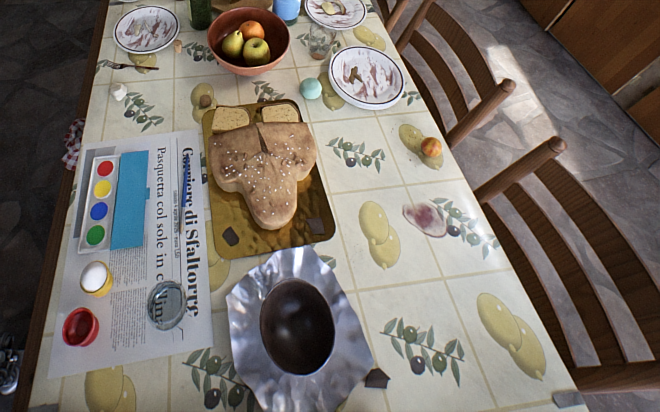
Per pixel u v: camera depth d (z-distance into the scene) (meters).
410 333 0.656
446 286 0.705
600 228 0.700
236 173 0.774
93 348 0.637
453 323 0.666
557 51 2.102
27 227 1.445
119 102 0.982
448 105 1.846
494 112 1.820
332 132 0.927
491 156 1.663
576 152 1.679
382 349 0.641
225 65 0.990
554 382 0.614
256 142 0.809
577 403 0.596
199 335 0.650
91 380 0.611
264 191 0.749
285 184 0.760
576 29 2.018
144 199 0.794
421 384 0.611
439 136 0.922
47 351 0.635
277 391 0.599
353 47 1.085
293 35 1.157
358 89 0.993
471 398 0.600
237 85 1.024
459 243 0.756
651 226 1.467
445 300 0.690
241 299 0.679
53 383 0.608
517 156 1.665
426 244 0.754
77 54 2.054
